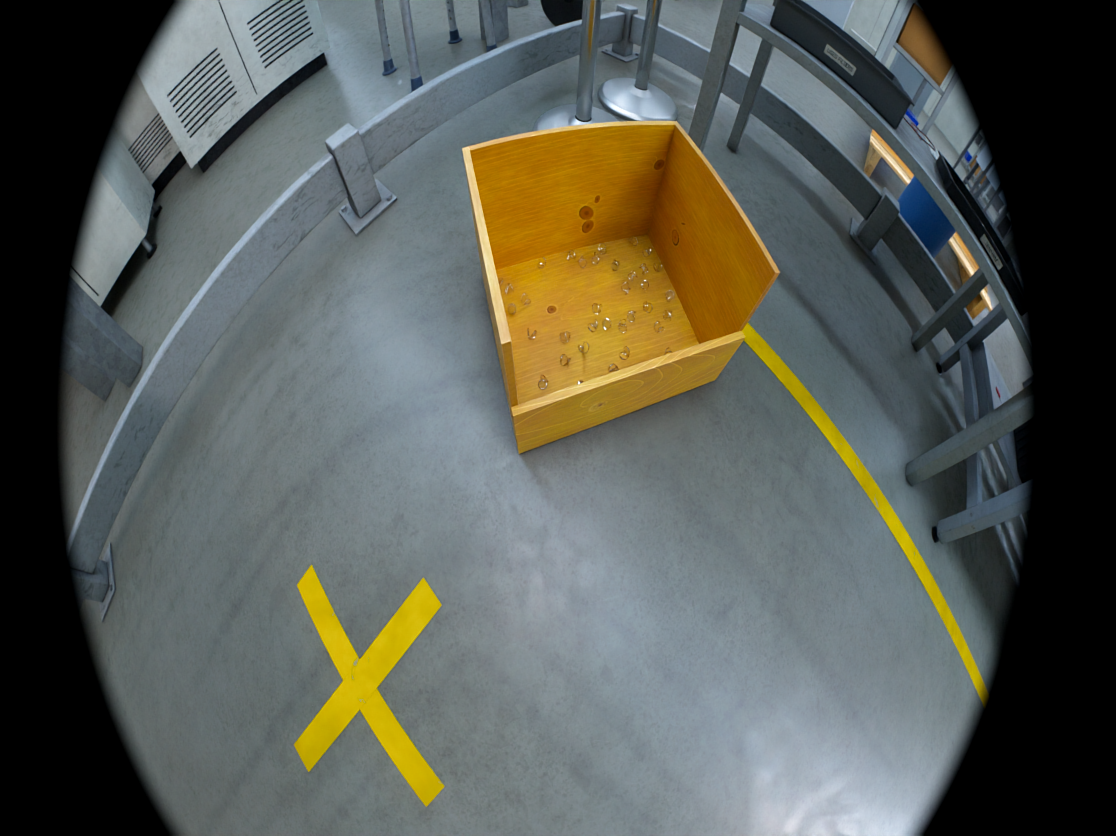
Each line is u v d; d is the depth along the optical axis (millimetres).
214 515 510
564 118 886
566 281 683
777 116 885
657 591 504
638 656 470
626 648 475
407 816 371
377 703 432
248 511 520
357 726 415
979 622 394
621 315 657
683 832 365
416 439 582
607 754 419
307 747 389
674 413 607
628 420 600
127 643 363
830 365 660
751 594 496
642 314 660
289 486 543
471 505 546
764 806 365
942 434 604
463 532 531
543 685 456
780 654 457
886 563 494
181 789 286
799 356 663
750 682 446
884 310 752
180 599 437
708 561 518
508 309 638
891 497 545
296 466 557
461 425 592
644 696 449
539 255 700
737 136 907
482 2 952
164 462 539
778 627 474
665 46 1036
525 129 921
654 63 1197
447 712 437
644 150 554
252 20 828
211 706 376
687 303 650
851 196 813
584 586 507
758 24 375
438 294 690
